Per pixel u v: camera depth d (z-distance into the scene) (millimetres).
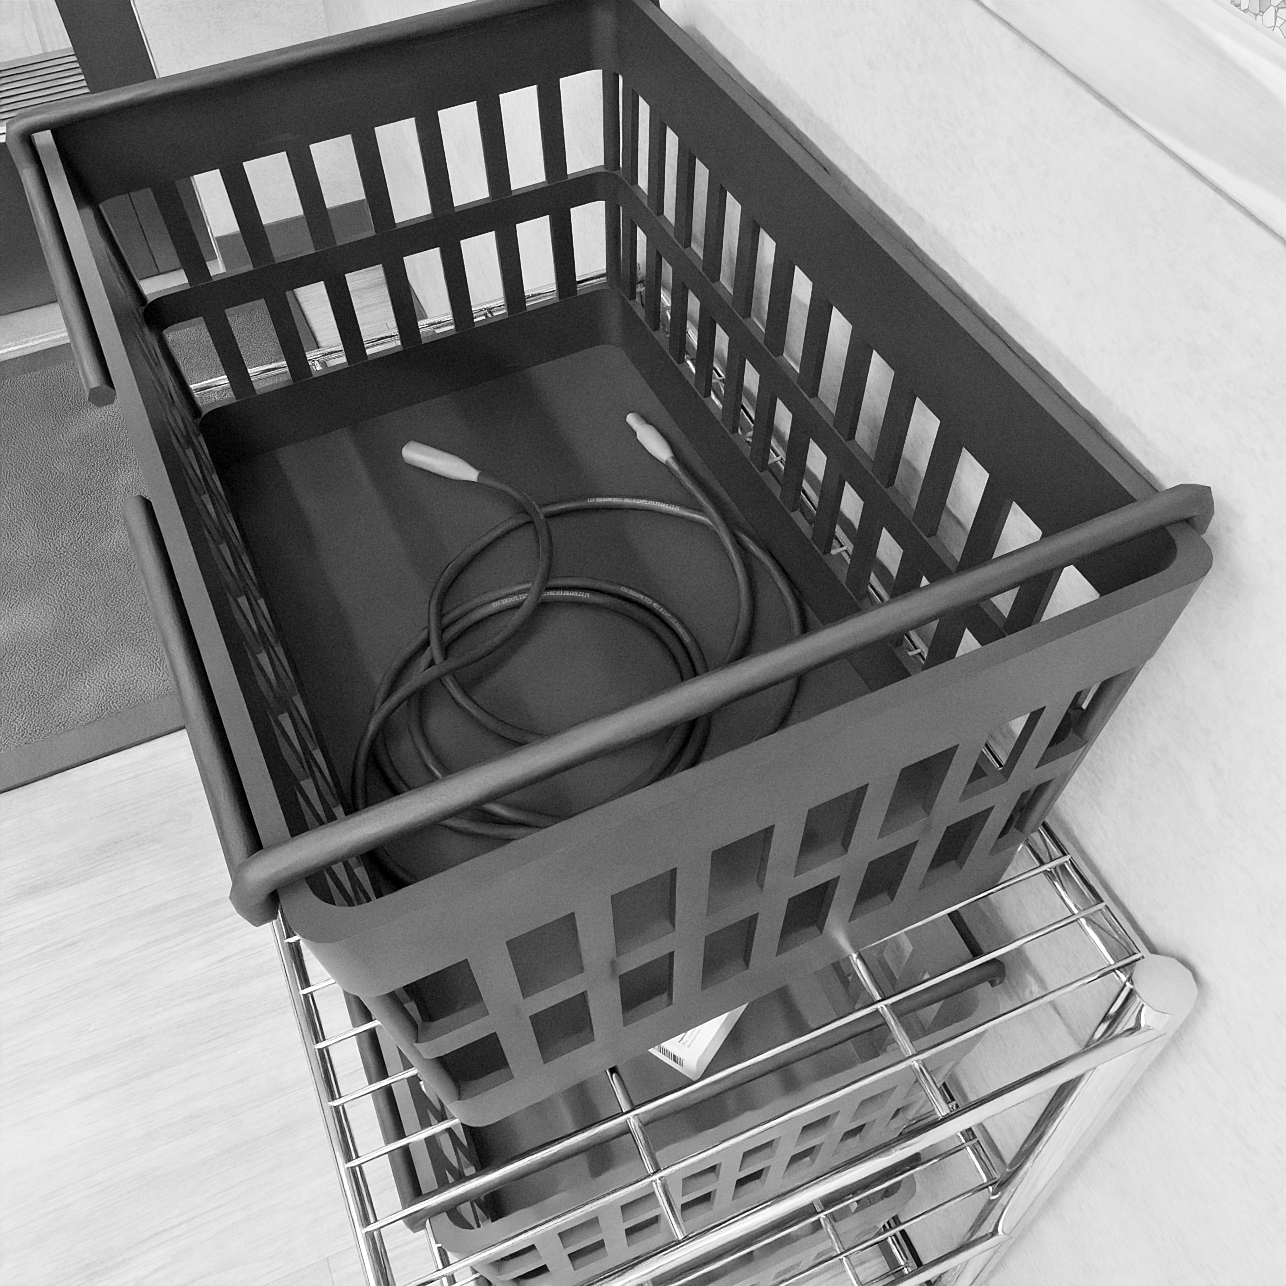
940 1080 670
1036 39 369
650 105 606
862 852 422
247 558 598
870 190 530
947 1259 717
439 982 504
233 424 675
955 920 635
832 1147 692
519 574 635
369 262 647
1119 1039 486
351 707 588
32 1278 1096
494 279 1273
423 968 335
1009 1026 684
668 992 457
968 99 446
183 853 1349
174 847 1354
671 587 627
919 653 604
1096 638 364
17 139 523
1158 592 361
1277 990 450
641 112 744
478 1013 387
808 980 816
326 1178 1140
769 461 686
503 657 603
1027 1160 639
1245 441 376
